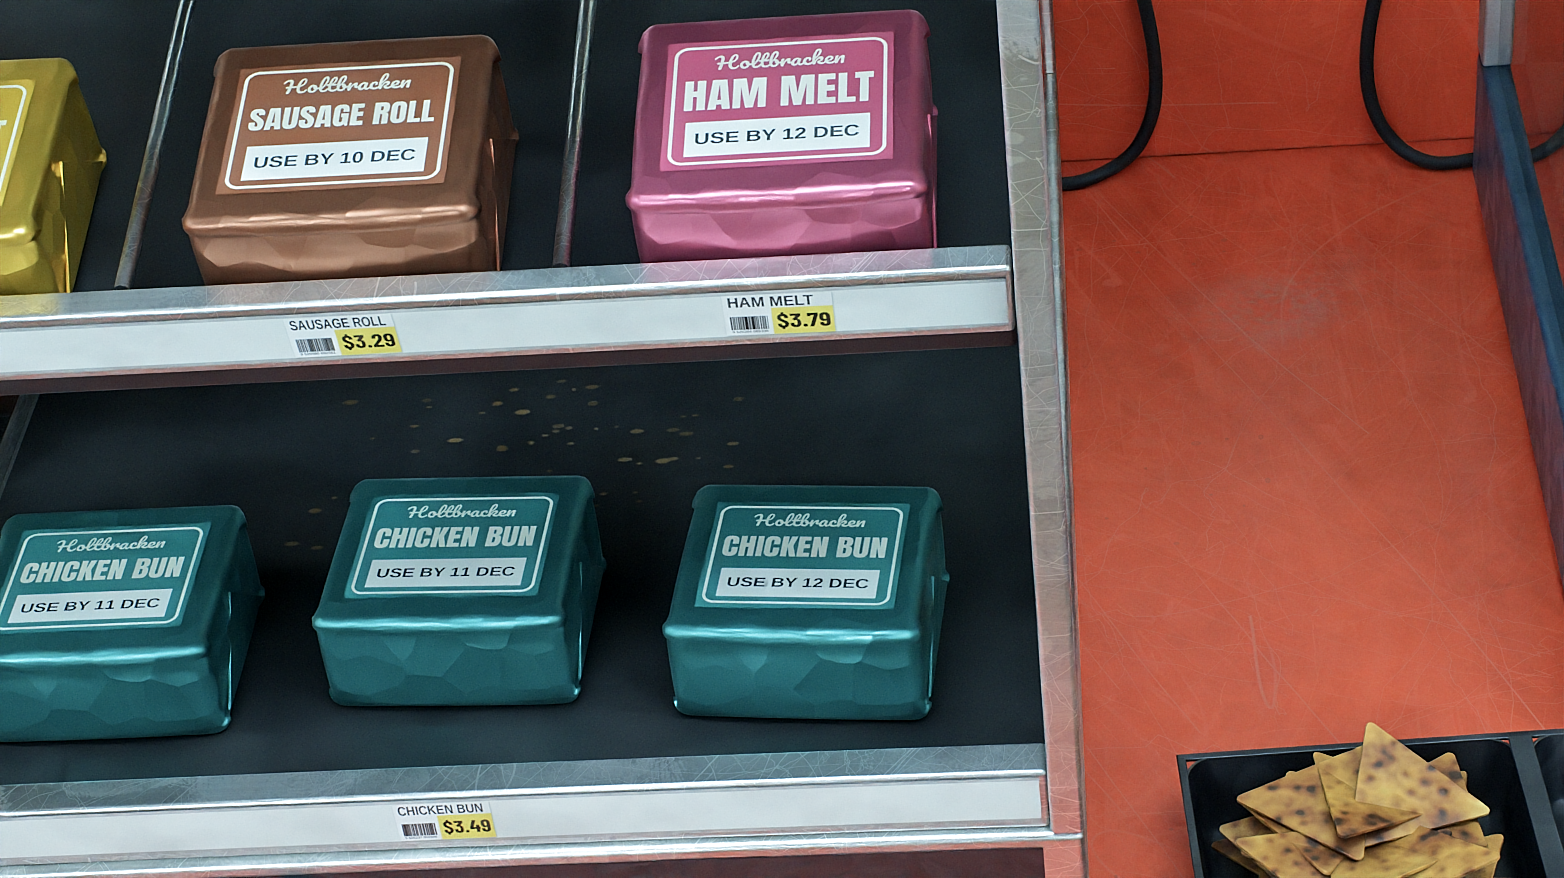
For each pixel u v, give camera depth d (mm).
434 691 1226
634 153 1042
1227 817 1282
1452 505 1428
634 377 1392
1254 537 1423
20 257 1053
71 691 1219
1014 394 1357
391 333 1049
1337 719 1330
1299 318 1545
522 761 1211
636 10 1160
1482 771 1270
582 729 1221
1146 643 1376
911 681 1189
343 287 1044
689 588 1206
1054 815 1154
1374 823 1206
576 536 1239
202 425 1395
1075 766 1138
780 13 1151
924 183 1021
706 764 1165
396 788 1171
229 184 1049
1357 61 1622
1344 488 1444
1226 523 1433
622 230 1086
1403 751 1232
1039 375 1031
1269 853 1209
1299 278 1570
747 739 1208
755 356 1068
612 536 1309
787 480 1327
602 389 1388
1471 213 1599
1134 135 1655
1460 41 1612
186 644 1209
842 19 1073
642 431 1362
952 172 1088
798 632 1182
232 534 1260
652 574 1288
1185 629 1381
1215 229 1609
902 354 1387
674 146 1040
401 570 1229
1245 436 1479
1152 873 1272
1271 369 1516
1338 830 1200
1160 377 1520
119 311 1048
